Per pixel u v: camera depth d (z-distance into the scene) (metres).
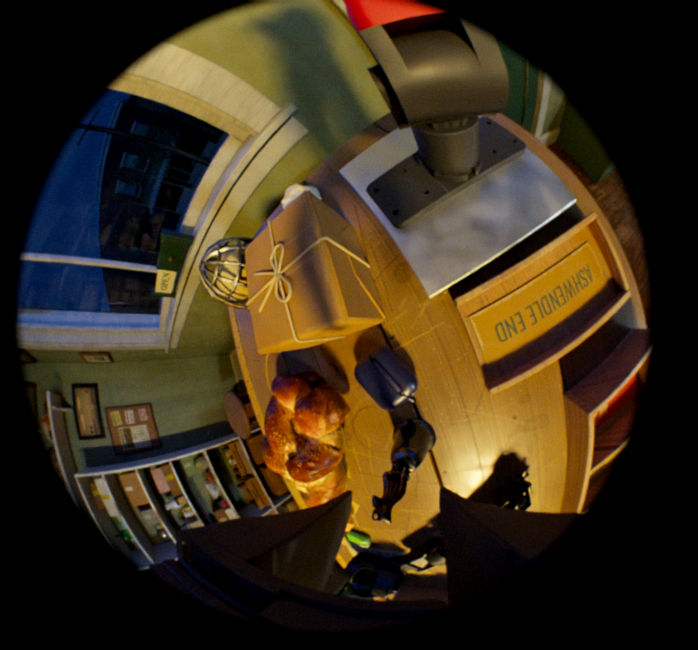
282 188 0.537
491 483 0.098
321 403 0.171
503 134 0.079
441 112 0.053
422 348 0.165
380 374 0.163
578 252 0.062
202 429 1.320
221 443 1.167
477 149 0.086
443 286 0.145
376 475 0.179
